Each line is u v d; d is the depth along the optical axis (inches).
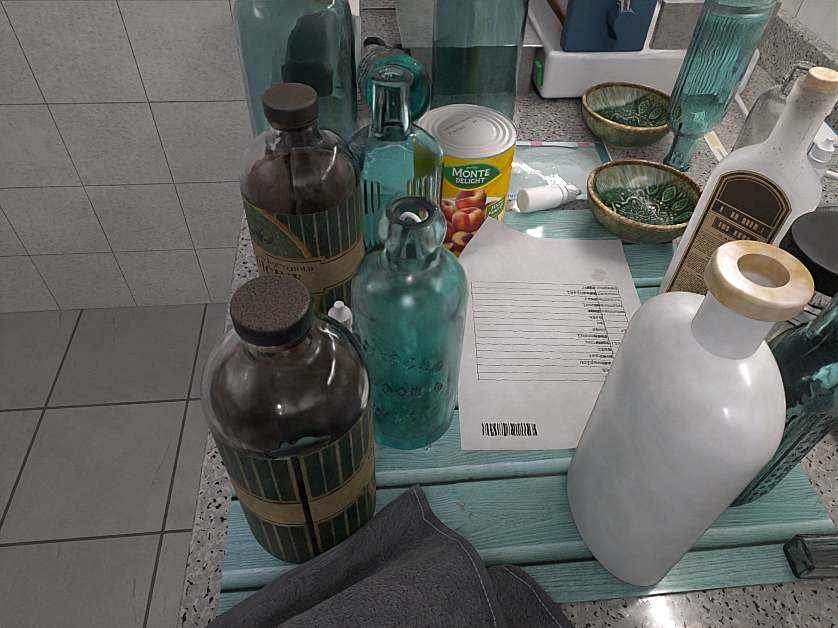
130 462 53.51
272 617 11.62
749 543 13.91
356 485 11.71
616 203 21.61
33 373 59.60
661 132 23.73
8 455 53.55
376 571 12.84
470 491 14.53
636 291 19.34
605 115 25.95
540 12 28.54
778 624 12.85
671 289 18.73
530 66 27.25
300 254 14.92
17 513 50.05
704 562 13.57
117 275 62.50
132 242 59.61
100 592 46.14
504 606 12.17
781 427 9.28
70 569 47.20
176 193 56.00
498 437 15.54
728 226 16.31
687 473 9.84
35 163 52.39
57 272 61.43
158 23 45.09
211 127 51.57
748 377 9.20
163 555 48.17
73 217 56.81
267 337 8.90
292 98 13.32
